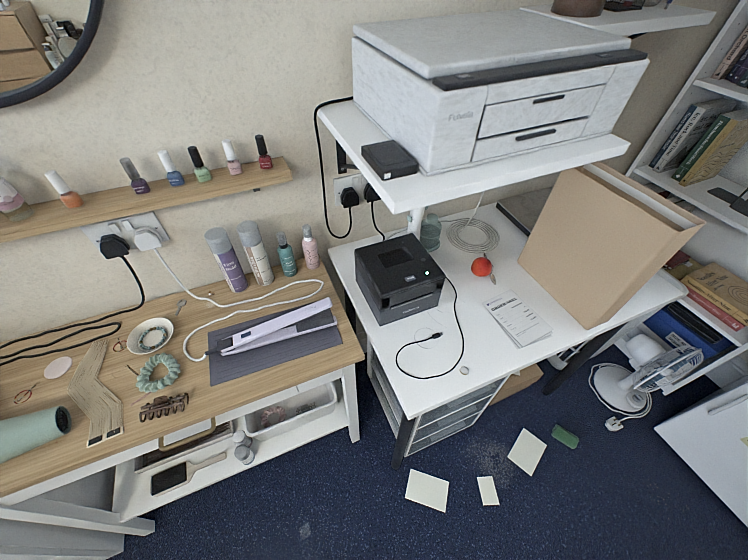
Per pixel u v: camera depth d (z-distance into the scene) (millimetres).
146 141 638
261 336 747
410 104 491
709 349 1272
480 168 533
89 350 773
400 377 722
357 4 616
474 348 771
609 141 597
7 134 552
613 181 712
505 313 832
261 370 744
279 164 737
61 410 652
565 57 506
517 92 464
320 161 783
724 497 1156
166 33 542
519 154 554
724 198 1162
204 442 1120
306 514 1164
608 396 1432
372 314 836
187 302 875
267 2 564
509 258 974
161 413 677
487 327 810
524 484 1226
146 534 1118
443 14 686
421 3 656
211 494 1204
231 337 760
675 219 624
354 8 618
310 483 1228
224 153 710
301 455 1292
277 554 1091
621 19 646
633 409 1397
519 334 790
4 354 771
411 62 463
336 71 683
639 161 1283
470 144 497
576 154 565
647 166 1313
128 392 709
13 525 770
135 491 1027
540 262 875
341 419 1174
